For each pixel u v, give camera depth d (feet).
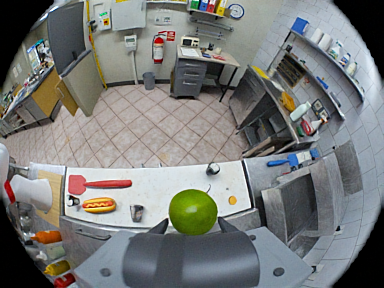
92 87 4.435
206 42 4.567
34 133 3.001
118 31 3.077
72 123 4.244
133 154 4.386
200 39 4.394
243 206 1.458
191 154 4.892
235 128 6.055
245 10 2.749
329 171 0.804
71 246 0.546
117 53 4.121
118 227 1.023
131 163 4.208
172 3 2.507
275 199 1.134
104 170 1.308
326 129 2.305
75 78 2.885
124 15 2.284
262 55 4.681
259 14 2.780
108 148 4.239
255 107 4.304
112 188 1.237
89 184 1.091
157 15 2.940
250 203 1.593
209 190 1.492
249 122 5.324
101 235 0.818
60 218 0.673
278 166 1.901
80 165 3.571
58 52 1.387
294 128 2.651
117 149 4.318
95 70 4.302
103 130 4.536
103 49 3.587
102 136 4.397
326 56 1.367
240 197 1.515
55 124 3.875
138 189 1.318
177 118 5.597
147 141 4.763
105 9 1.729
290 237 0.934
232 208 1.424
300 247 1.096
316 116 2.588
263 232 0.211
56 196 0.843
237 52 5.108
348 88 1.076
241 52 5.092
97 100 5.201
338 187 0.742
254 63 5.471
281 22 2.538
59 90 2.392
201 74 4.818
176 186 1.438
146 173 1.433
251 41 4.375
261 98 3.832
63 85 2.548
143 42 4.046
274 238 0.174
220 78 6.833
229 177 1.628
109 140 4.405
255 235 0.208
